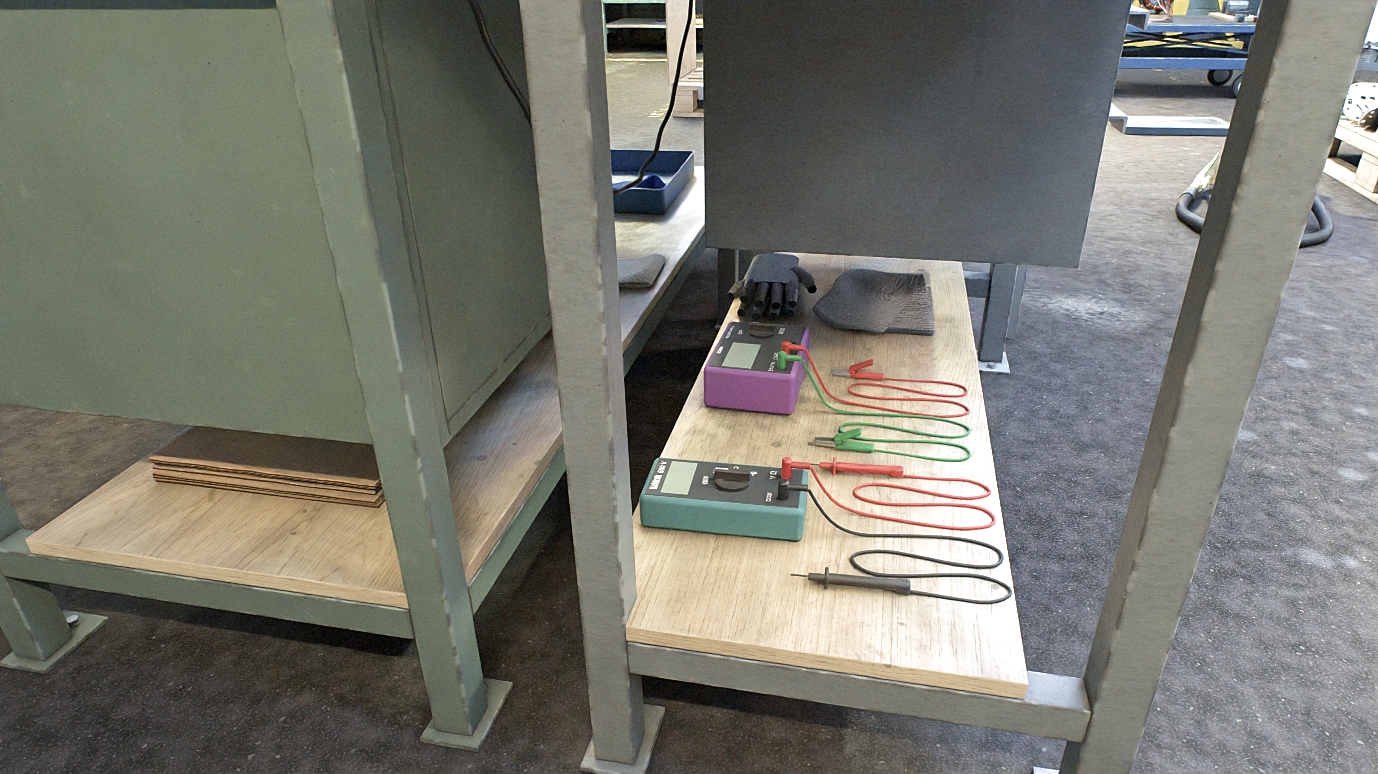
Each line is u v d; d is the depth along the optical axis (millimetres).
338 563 921
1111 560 1213
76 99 746
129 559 945
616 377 729
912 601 854
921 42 1062
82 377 896
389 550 939
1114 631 714
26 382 917
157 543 957
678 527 956
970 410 1189
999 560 902
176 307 827
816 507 996
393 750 950
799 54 1098
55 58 732
